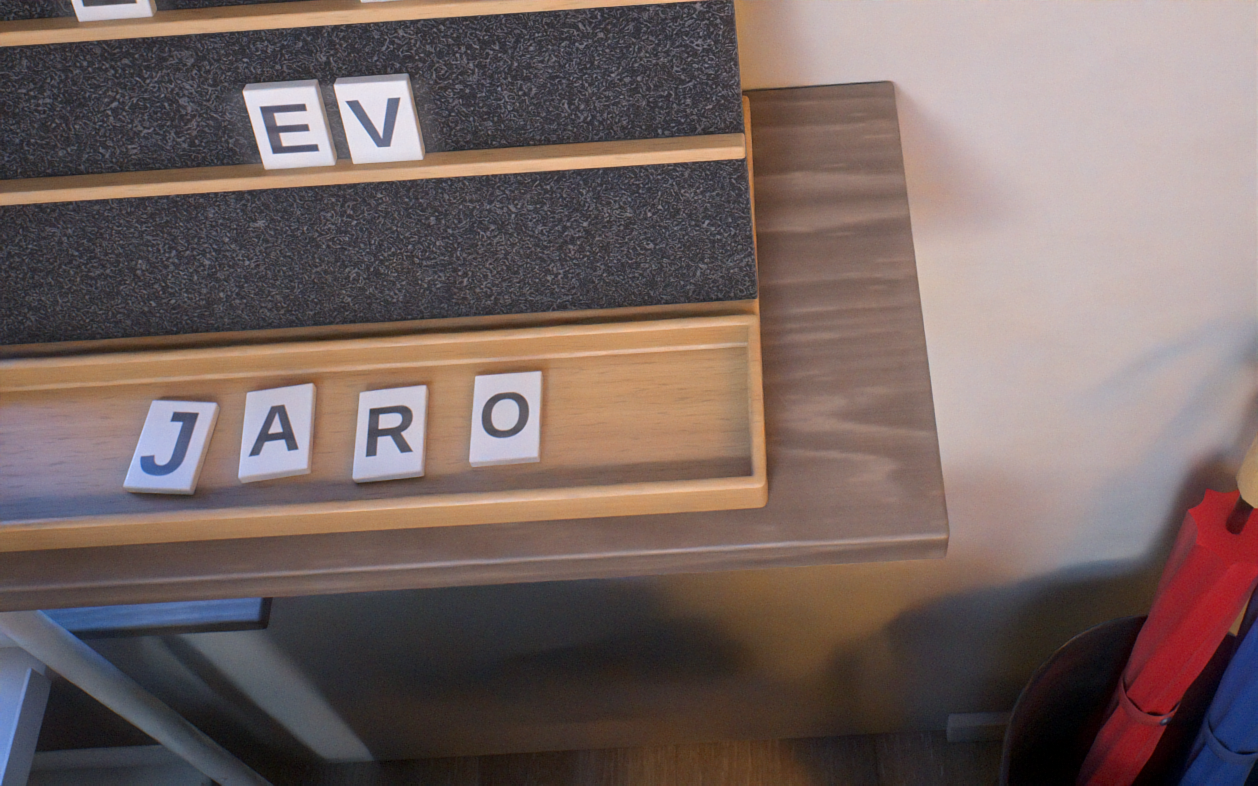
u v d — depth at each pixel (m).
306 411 0.520
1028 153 0.657
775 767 1.410
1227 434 0.904
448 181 0.504
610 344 0.529
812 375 0.528
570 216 0.513
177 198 0.506
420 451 0.508
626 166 0.502
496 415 0.514
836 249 0.560
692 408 0.517
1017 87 0.619
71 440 0.523
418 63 0.480
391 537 0.499
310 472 0.510
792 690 1.300
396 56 0.479
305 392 0.524
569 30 0.475
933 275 0.739
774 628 1.164
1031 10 0.579
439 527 0.500
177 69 0.480
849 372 0.528
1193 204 0.696
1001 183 0.676
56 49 0.476
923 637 1.196
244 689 1.237
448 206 0.510
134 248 0.517
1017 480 0.948
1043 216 0.699
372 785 1.420
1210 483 0.965
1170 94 0.627
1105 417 0.878
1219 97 0.630
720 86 0.486
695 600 1.105
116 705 1.027
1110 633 1.005
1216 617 0.889
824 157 0.587
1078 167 0.668
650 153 0.489
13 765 0.919
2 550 0.501
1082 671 1.064
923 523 0.492
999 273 0.740
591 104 0.489
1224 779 1.012
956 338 0.793
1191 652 0.922
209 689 1.233
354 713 1.305
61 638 0.943
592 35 0.476
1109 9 0.581
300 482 0.508
